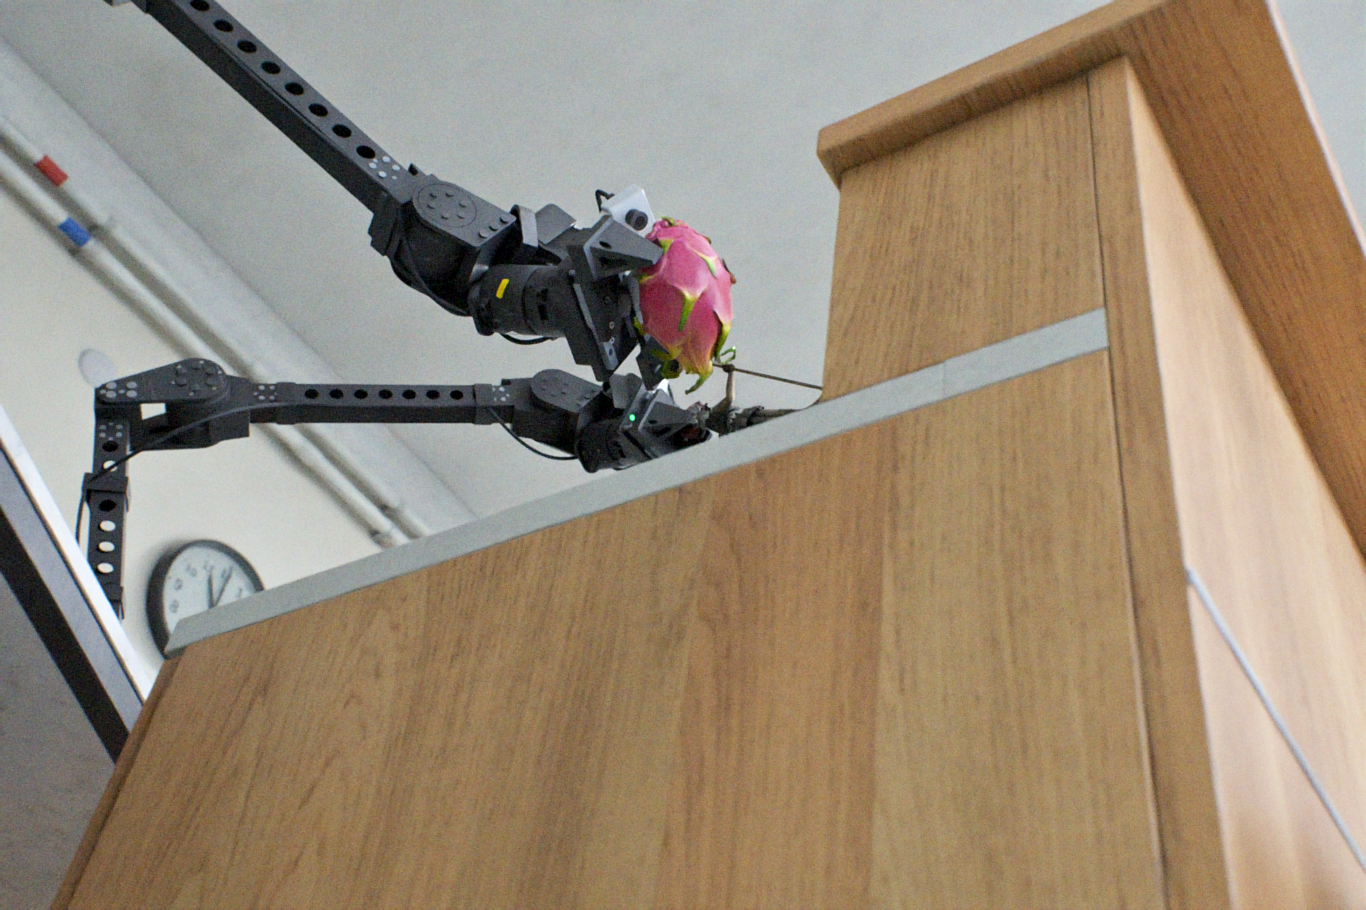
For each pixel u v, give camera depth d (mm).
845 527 810
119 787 1021
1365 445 1159
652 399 1745
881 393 866
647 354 1246
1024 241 888
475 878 787
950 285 897
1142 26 943
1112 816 621
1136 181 870
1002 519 755
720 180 3190
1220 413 872
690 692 791
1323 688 885
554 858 767
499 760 836
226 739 987
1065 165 914
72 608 1073
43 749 1240
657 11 2935
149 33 3122
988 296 872
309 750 933
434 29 3026
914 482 805
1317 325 1086
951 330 870
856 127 1028
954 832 654
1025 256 878
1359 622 1100
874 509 807
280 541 3538
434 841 821
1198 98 973
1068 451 761
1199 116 982
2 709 1204
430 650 934
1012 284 868
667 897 713
